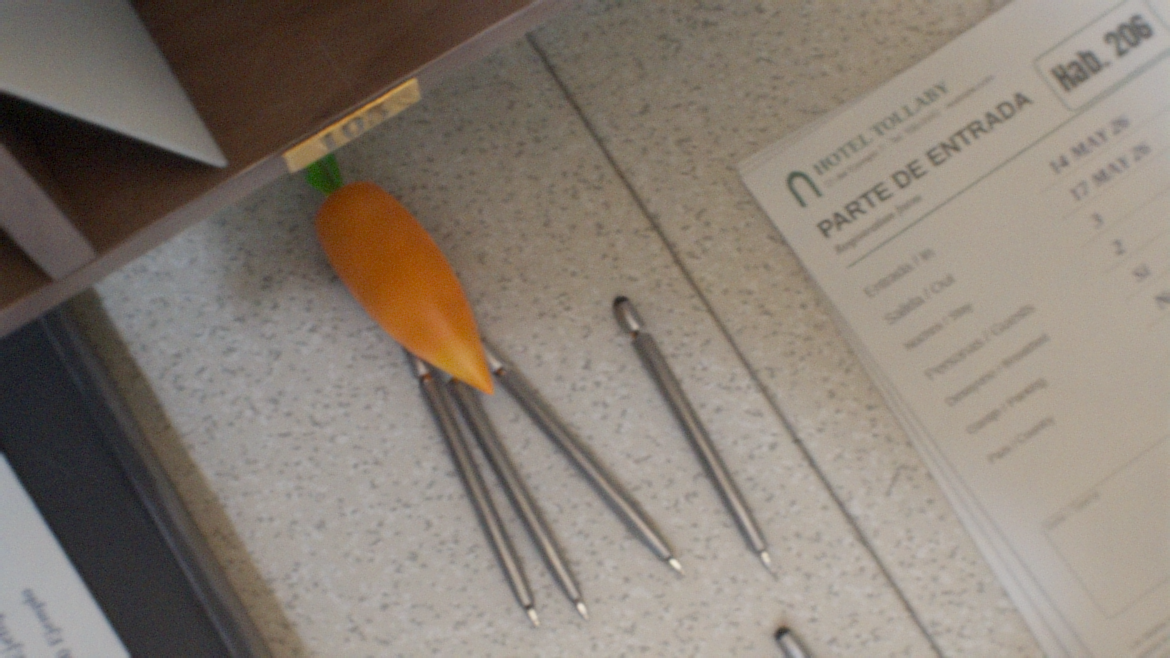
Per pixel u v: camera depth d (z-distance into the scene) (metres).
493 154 0.831
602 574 0.785
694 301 0.813
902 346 0.805
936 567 0.785
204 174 0.455
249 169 0.455
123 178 0.455
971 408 0.798
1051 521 0.786
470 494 0.785
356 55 0.462
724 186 0.826
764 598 0.782
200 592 0.729
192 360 0.808
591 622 0.780
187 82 0.461
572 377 0.806
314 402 0.804
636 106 0.836
